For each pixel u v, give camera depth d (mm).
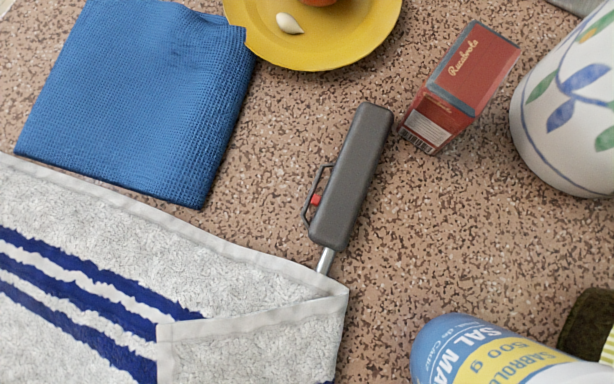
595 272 246
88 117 257
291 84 273
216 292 212
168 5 267
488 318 239
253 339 206
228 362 202
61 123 255
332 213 232
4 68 272
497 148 264
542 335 237
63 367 218
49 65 273
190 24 259
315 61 260
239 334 203
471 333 186
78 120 256
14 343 223
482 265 246
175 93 262
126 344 203
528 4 291
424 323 238
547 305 241
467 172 260
